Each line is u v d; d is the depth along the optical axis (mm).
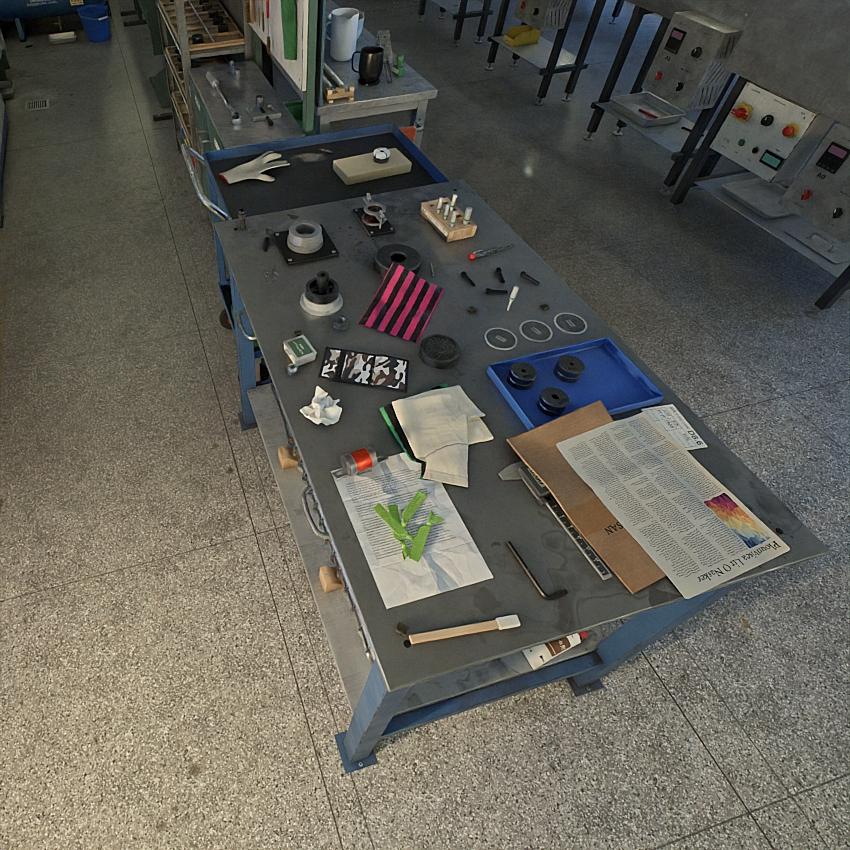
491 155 3466
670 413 1087
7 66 4655
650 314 2494
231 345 2449
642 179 3231
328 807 1386
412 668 809
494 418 1095
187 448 2100
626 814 1359
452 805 1381
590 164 3358
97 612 1714
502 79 4212
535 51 3942
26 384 2338
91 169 3511
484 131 3676
